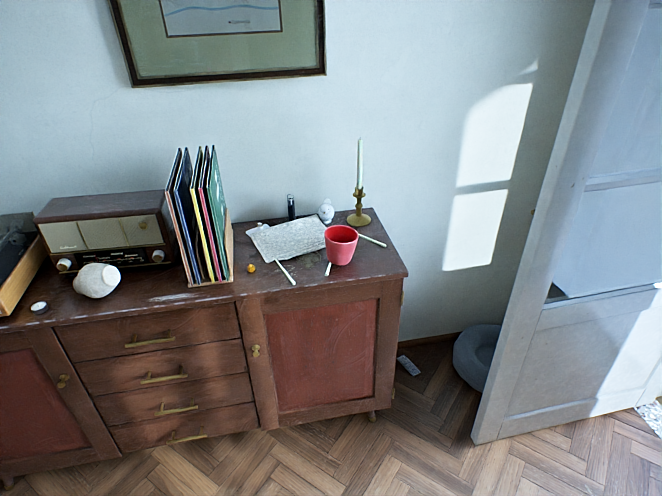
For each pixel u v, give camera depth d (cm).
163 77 127.7
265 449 175.5
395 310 142.3
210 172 122.2
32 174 138.3
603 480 162.4
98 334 124.6
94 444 151.4
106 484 165.1
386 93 145.4
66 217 122.4
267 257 138.8
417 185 168.2
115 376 135.1
